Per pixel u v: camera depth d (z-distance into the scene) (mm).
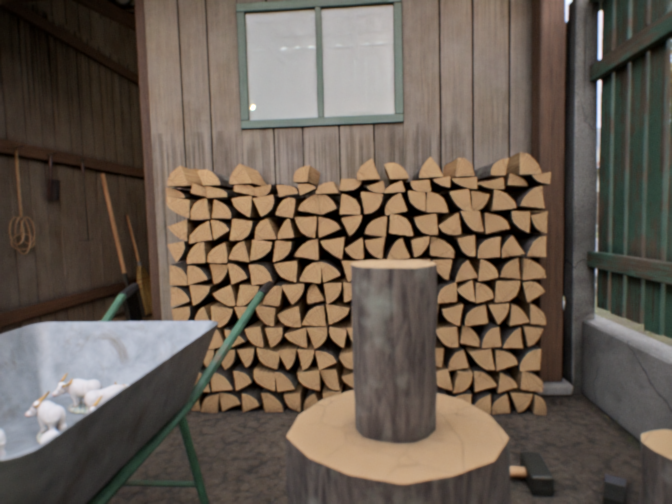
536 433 1701
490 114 2119
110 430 765
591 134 1974
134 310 3765
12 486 569
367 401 840
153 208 2302
